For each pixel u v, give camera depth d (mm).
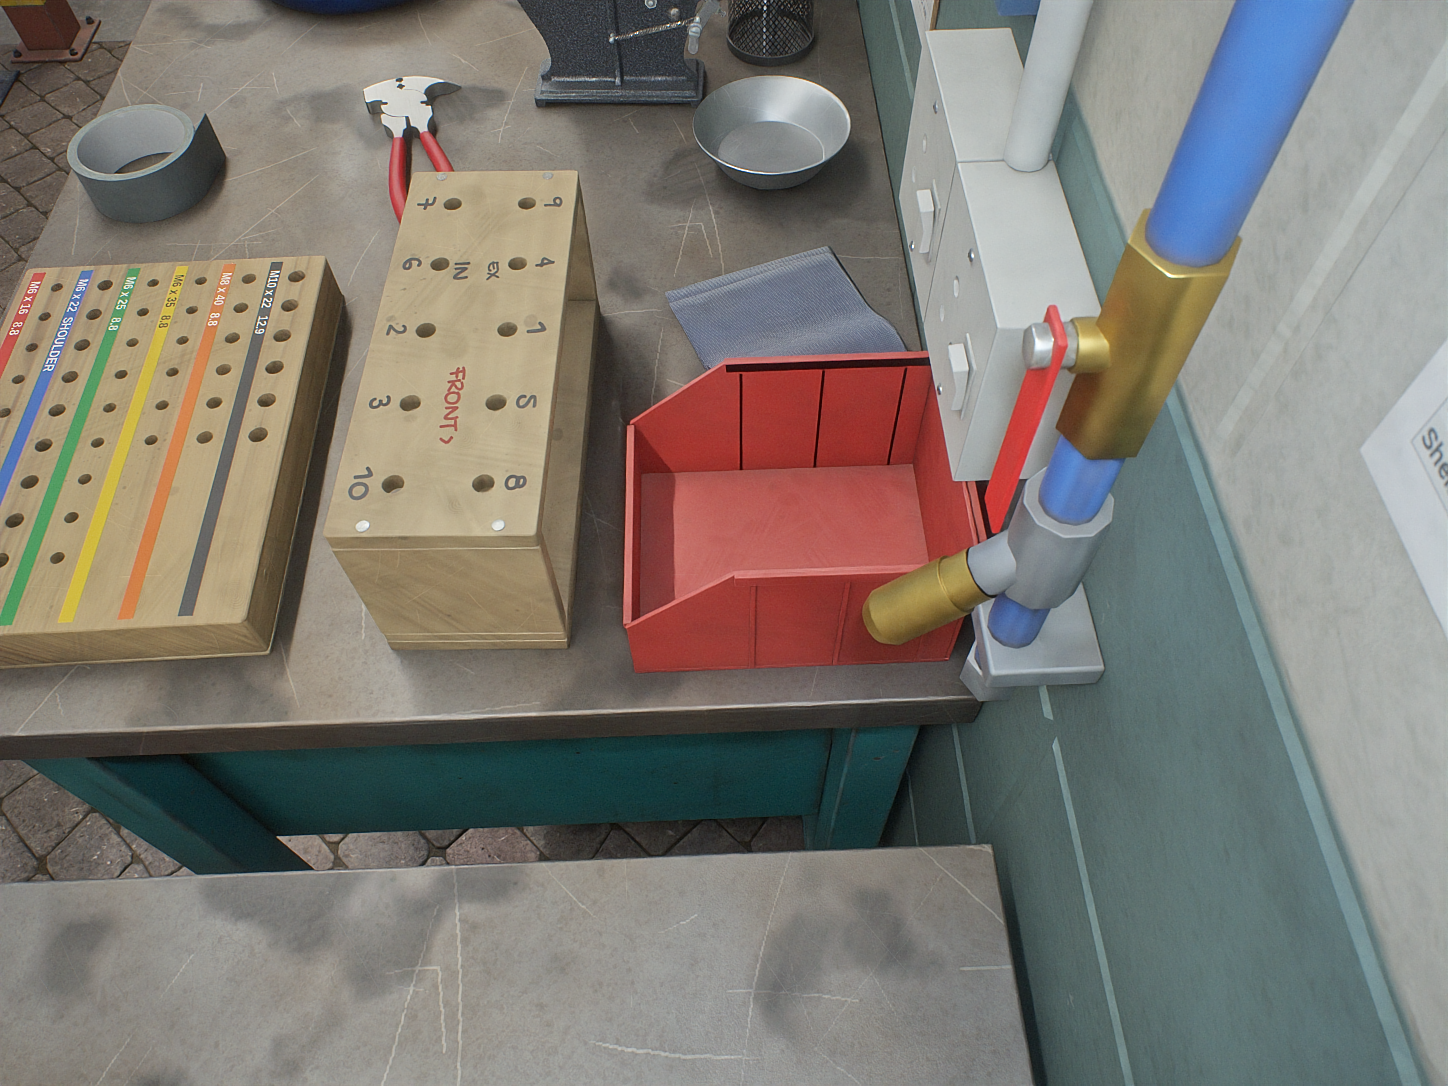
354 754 894
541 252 653
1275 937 306
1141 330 279
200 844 916
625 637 648
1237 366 317
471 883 567
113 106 949
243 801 978
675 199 872
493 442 571
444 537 539
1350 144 257
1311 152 274
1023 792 561
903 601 412
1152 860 393
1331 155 265
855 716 641
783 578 544
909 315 796
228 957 548
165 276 767
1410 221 236
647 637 596
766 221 856
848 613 582
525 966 544
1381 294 247
